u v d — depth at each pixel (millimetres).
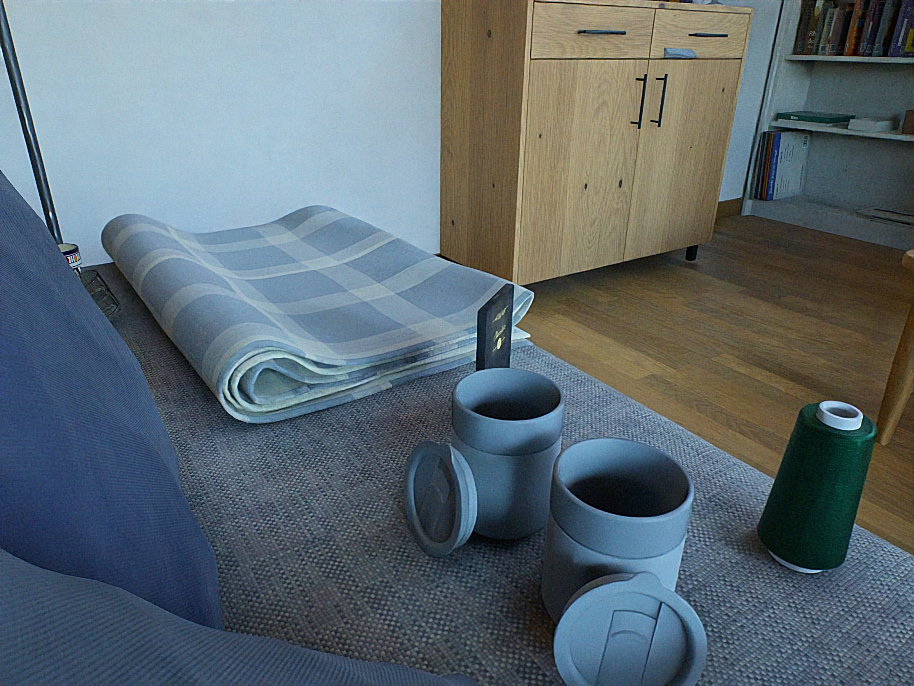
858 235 2884
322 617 428
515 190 1899
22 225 366
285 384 678
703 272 2439
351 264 997
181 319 710
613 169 2084
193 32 1651
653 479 424
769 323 1997
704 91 2195
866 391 1609
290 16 1767
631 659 367
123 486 301
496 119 1898
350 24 1866
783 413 1507
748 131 3103
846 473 428
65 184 1613
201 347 649
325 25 1827
